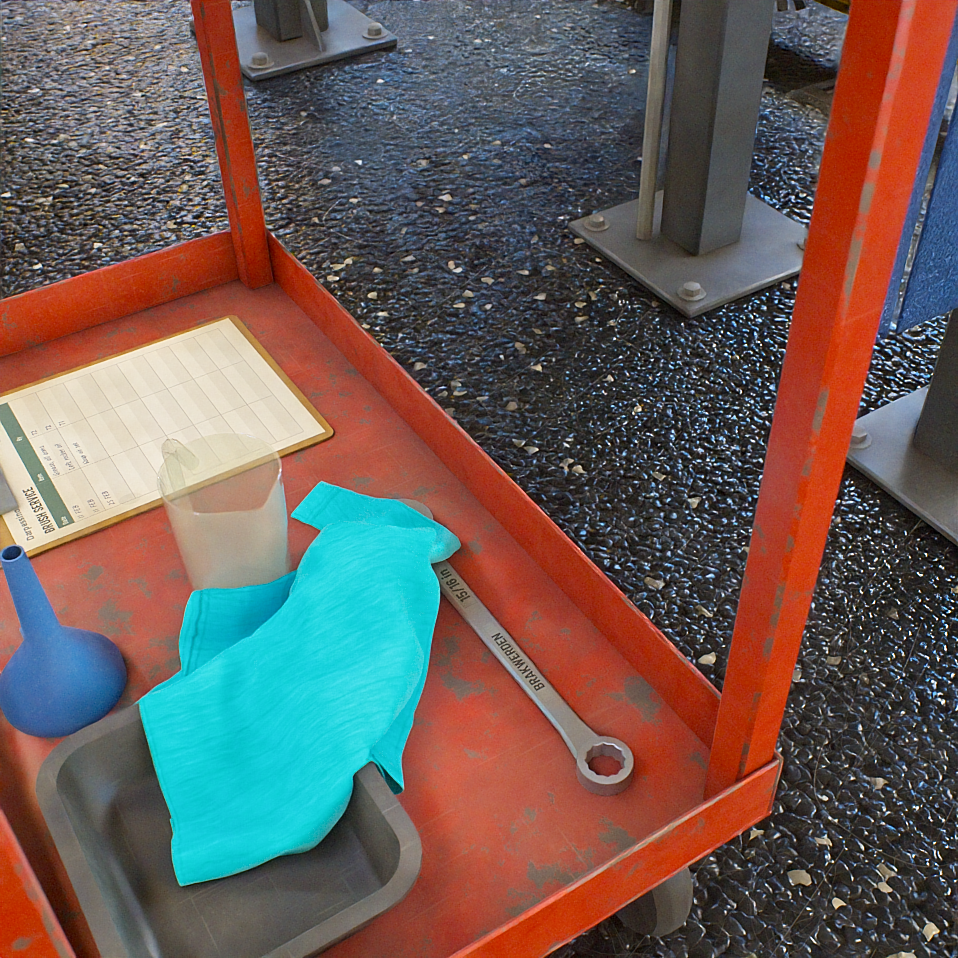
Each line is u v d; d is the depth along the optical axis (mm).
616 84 2006
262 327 1231
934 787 1002
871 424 1329
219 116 1149
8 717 863
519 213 1702
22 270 1613
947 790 999
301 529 1013
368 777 767
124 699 885
